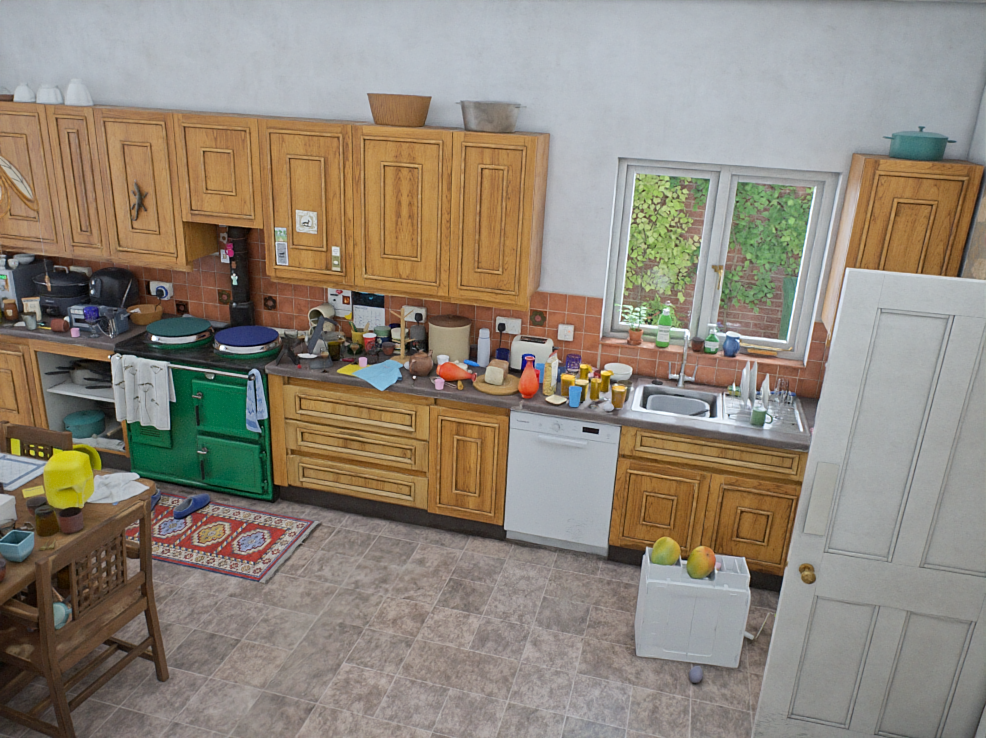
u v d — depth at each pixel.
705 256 4.386
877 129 3.853
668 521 4.118
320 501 4.732
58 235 4.876
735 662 3.581
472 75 4.265
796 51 3.834
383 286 4.421
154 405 4.601
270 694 3.302
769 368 4.356
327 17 4.366
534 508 4.313
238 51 4.561
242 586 3.982
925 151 3.583
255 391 4.460
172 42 4.647
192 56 4.643
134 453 4.877
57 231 4.869
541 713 3.273
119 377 4.568
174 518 4.521
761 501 3.950
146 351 4.594
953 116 3.753
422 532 4.534
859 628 2.835
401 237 4.299
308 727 3.145
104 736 3.056
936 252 3.644
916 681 2.854
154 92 4.781
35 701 3.206
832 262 4.077
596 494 4.188
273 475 4.699
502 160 4.022
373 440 4.420
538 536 4.462
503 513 4.372
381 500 4.568
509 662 3.552
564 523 4.295
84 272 5.281
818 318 4.211
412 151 4.128
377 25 4.310
